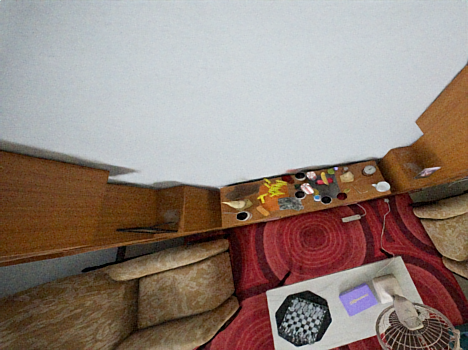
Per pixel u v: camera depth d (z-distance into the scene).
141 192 0.893
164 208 0.944
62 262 1.214
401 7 0.314
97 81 0.334
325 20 0.309
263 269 1.526
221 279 1.257
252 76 0.392
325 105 0.551
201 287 1.156
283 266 1.538
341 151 1.005
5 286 0.990
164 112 0.444
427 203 1.440
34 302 0.864
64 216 0.516
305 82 0.441
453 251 1.293
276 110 0.526
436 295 1.457
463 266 1.232
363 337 1.007
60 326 0.878
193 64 0.339
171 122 0.485
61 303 0.911
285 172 1.194
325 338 1.003
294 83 0.437
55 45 0.267
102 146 0.527
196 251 1.167
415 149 1.105
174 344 0.944
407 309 0.776
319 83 0.454
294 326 1.016
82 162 0.588
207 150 0.680
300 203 1.125
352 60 0.404
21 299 0.856
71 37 0.262
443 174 0.930
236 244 1.612
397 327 0.802
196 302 1.121
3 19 0.230
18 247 0.427
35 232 0.458
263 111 0.518
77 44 0.272
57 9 0.231
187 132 0.544
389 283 1.064
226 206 1.115
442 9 0.332
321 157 1.037
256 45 0.328
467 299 1.452
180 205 0.953
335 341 0.998
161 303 1.166
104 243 0.691
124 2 0.237
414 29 0.360
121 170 0.698
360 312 1.058
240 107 0.482
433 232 1.431
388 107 0.638
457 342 0.658
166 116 0.459
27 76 0.301
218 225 1.174
